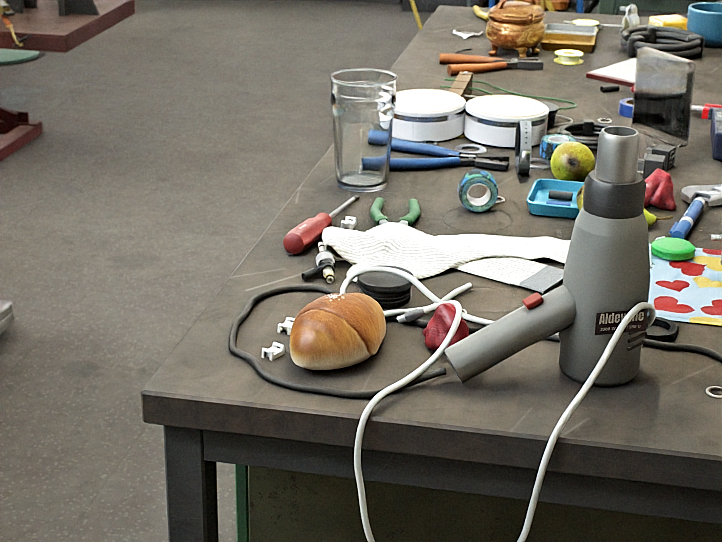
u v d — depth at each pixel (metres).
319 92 5.480
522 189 1.788
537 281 1.489
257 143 4.836
